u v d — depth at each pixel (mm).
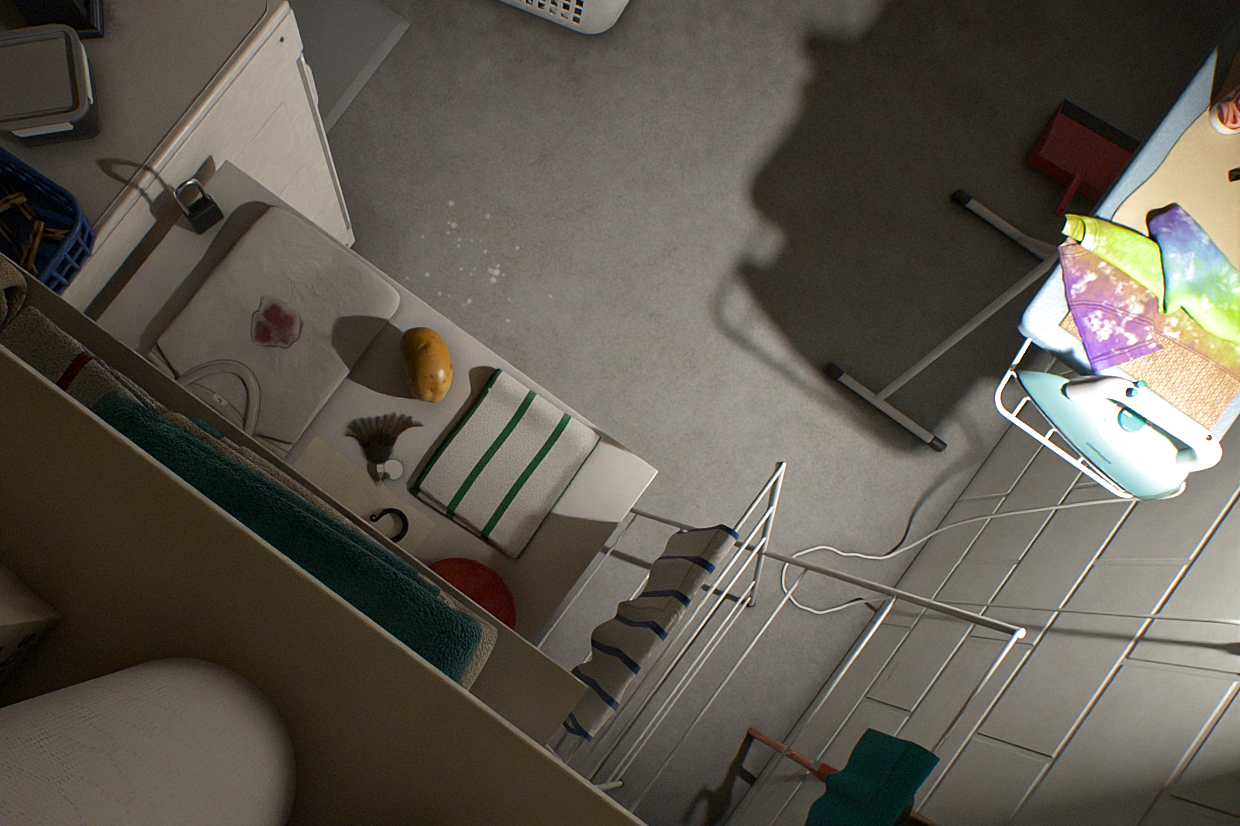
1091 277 1301
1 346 402
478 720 380
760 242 2218
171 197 1326
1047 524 1758
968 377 2192
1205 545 1348
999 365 2195
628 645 1134
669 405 2188
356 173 2232
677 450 2180
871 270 2212
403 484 1291
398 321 1309
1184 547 1381
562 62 2252
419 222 2222
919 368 2051
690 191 2227
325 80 2240
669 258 2215
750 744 2128
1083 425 1266
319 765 379
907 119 2240
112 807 207
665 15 2261
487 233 2220
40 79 1175
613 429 2184
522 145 2237
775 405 2188
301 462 1293
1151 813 1124
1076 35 2256
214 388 1296
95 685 293
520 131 2239
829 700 2059
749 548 1631
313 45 2247
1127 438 1237
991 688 1567
